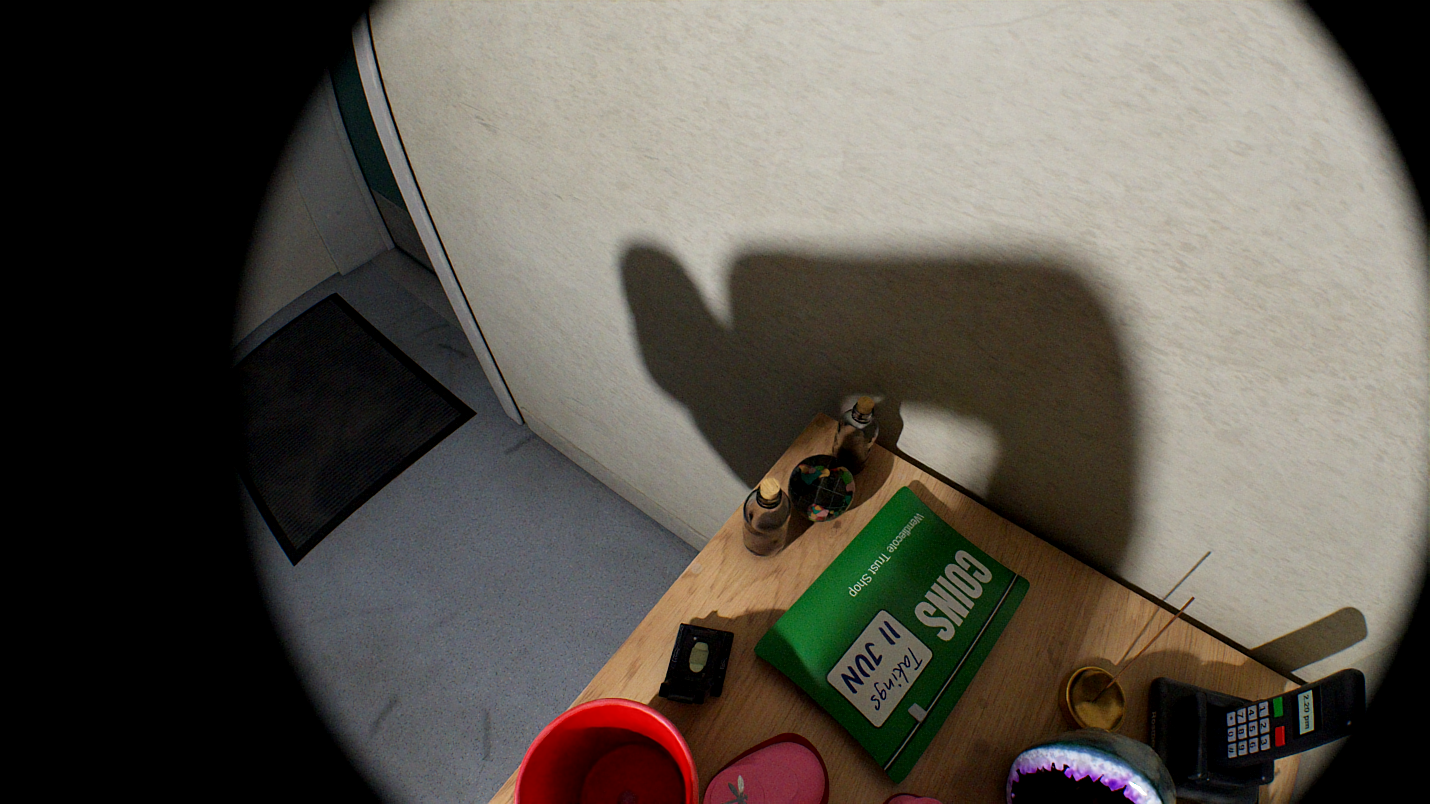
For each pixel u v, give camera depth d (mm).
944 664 415
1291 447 347
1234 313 317
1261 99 241
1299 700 325
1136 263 332
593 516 1219
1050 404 441
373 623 979
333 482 1139
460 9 497
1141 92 271
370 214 1549
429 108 652
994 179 347
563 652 1026
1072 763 338
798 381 605
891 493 539
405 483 1183
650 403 854
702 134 449
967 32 297
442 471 1220
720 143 446
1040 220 349
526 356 1030
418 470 1210
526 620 1050
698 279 582
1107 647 469
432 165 748
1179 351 353
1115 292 352
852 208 420
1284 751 321
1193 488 415
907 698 396
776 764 343
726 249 527
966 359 457
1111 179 309
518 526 1172
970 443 522
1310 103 228
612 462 1156
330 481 1139
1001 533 529
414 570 1065
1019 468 508
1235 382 343
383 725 865
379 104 690
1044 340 405
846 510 519
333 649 924
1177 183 290
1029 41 283
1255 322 312
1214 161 272
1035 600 489
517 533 1162
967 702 424
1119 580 534
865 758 388
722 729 386
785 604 454
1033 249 364
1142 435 411
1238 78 241
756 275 529
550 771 299
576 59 465
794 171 426
